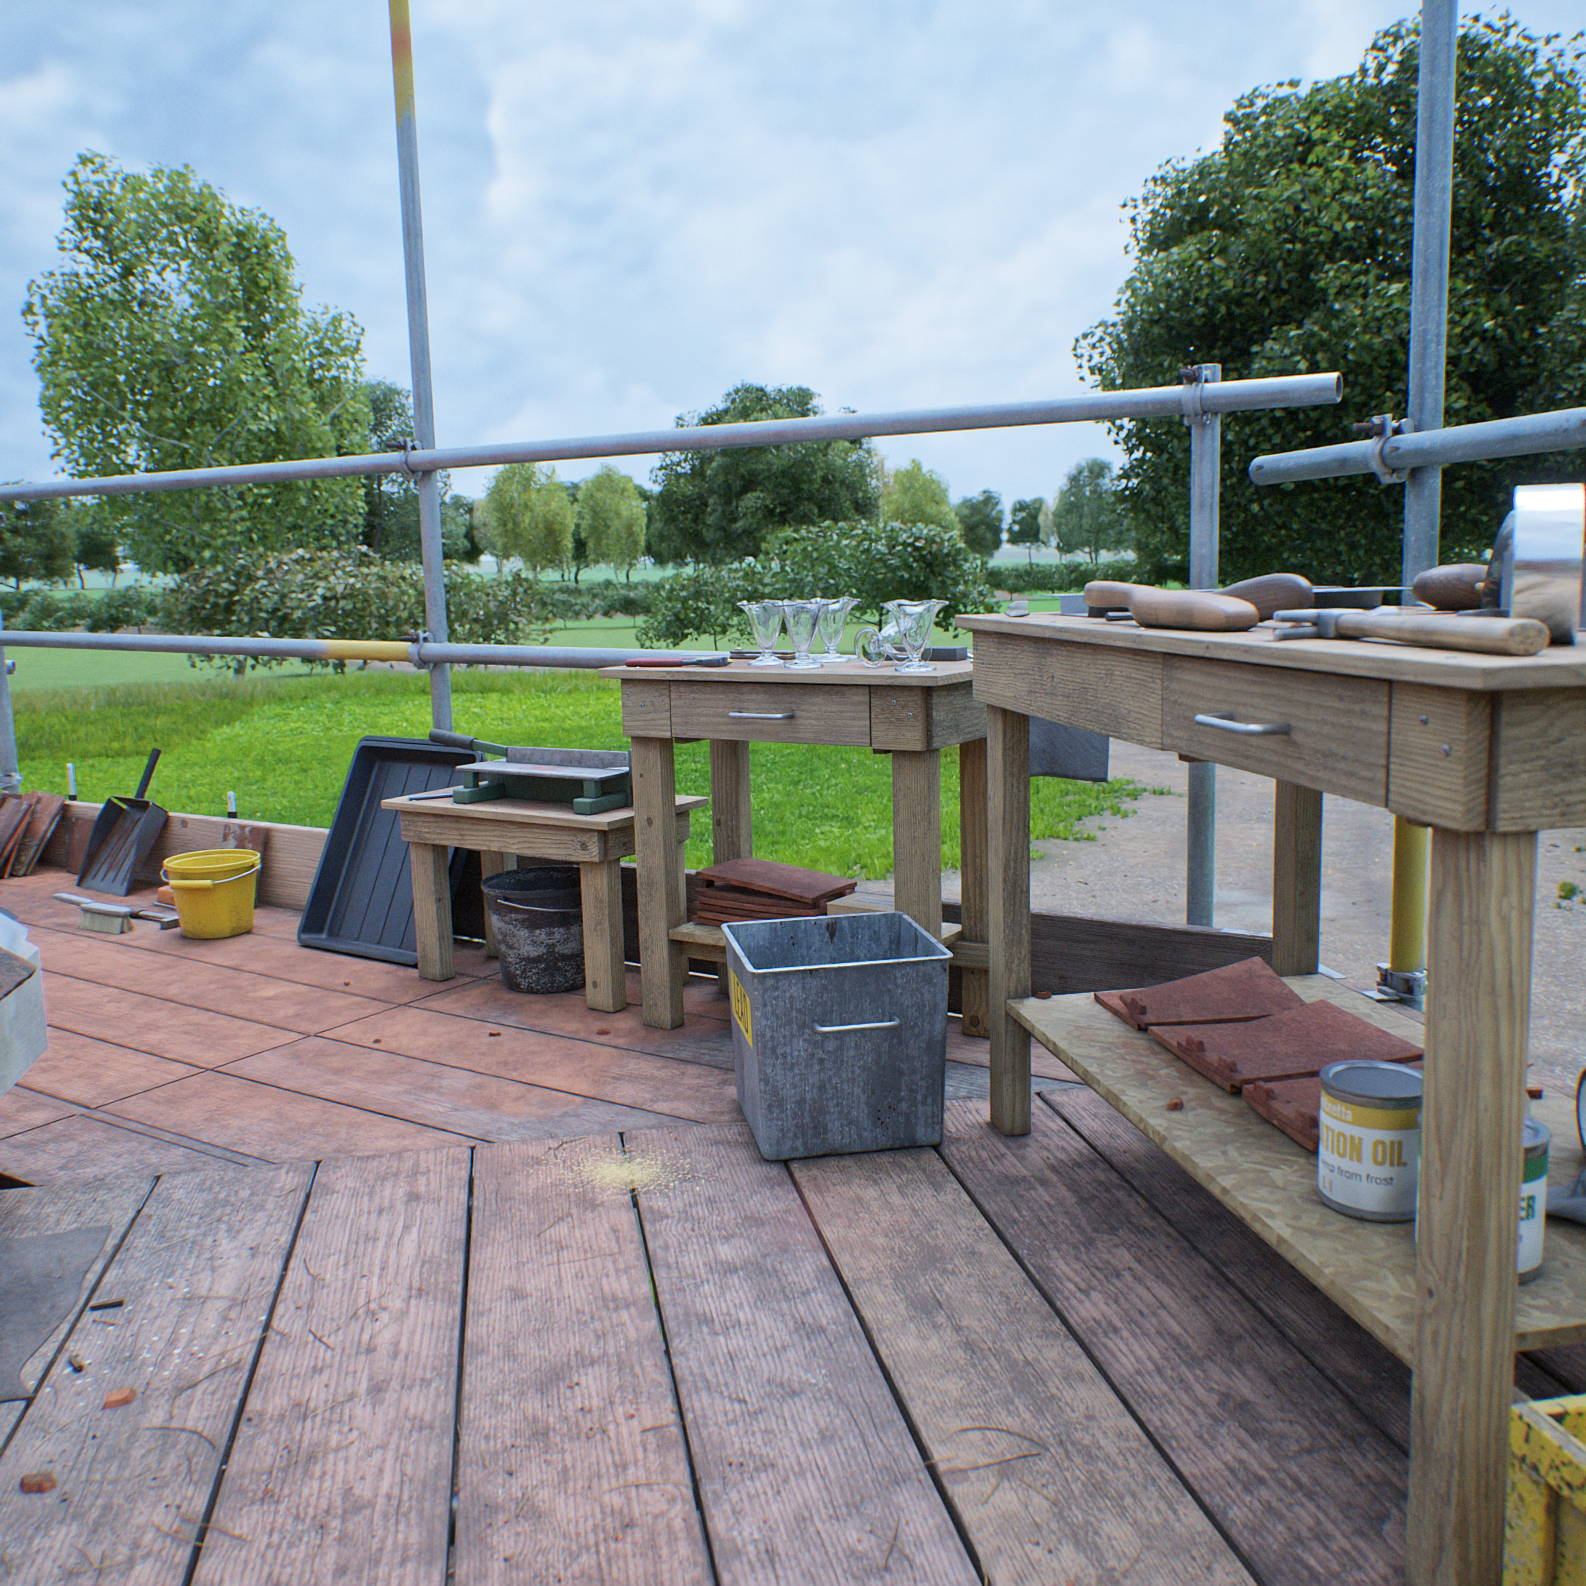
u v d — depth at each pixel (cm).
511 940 315.8
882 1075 225.6
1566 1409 106.0
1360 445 227.5
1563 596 121.4
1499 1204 117.3
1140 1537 136.6
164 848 432.6
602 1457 151.3
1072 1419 155.7
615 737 3050.4
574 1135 237.7
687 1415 158.2
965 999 281.9
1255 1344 169.5
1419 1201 123.7
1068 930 279.1
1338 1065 156.7
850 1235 199.8
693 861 1705.2
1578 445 182.8
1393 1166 148.4
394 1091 260.2
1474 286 4438.1
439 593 375.5
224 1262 196.8
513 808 309.8
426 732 3200.9
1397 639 129.6
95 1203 216.6
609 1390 163.6
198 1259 197.8
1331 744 128.9
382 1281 190.3
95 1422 160.0
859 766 2489.8
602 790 310.7
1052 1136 231.9
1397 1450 148.8
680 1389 163.7
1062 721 191.9
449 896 329.4
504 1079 264.8
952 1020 291.7
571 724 3348.1
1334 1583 129.9
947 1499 144.8
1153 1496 142.5
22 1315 183.6
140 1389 166.3
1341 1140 150.7
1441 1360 121.9
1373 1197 149.3
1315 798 234.2
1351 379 4361.7
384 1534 140.1
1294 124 4549.7
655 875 286.9
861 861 1690.3
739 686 267.1
